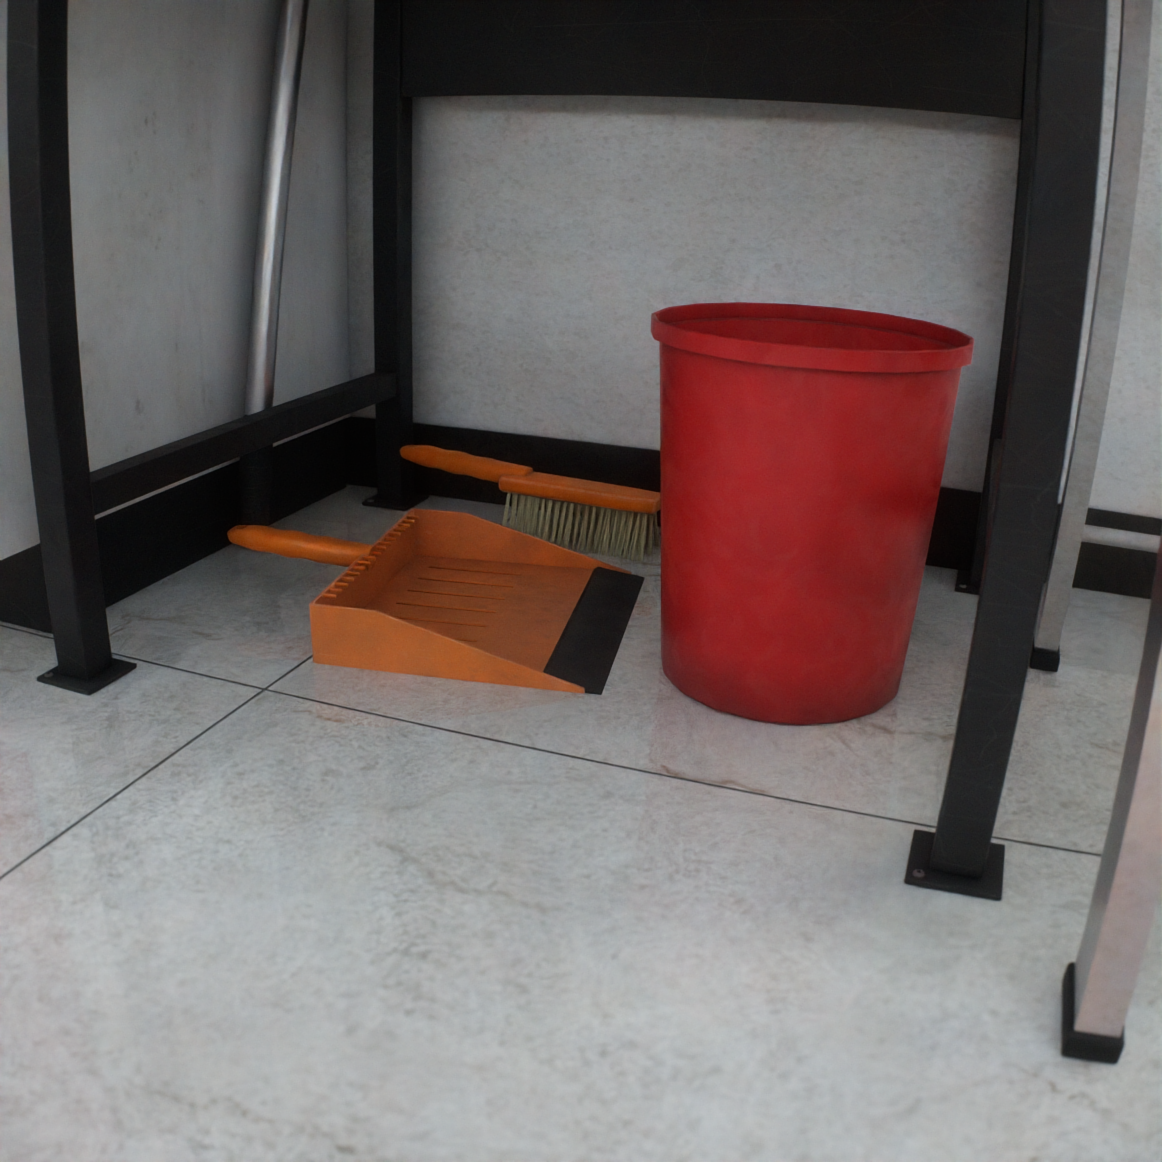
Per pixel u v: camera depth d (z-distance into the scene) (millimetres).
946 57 879
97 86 800
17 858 588
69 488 743
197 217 949
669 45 957
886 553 725
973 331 996
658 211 1063
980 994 510
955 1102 444
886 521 714
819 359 659
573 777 700
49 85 649
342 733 743
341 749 723
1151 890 451
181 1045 466
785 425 685
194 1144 413
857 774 709
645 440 1146
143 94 850
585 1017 499
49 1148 400
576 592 980
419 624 908
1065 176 465
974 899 583
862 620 739
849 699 764
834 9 897
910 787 694
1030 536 525
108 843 609
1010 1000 505
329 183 1132
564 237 1105
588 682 821
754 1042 484
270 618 919
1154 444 968
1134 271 925
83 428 747
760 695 762
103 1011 481
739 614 747
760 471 703
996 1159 411
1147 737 450
